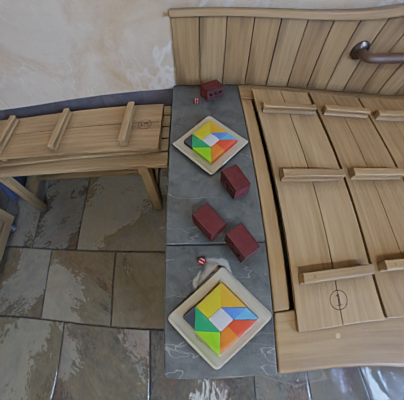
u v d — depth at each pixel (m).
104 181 1.306
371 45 0.696
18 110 0.944
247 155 0.721
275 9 0.606
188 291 0.539
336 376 0.814
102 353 0.886
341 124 0.771
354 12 0.599
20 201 1.260
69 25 0.643
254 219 0.621
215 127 0.736
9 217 1.087
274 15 0.613
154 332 0.935
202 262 0.555
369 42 0.688
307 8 0.613
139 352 0.891
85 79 0.841
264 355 0.461
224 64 0.804
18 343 0.896
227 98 0.852
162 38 0.713
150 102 0.982
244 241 0.541
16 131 0.878
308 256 0.553
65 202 1.249
